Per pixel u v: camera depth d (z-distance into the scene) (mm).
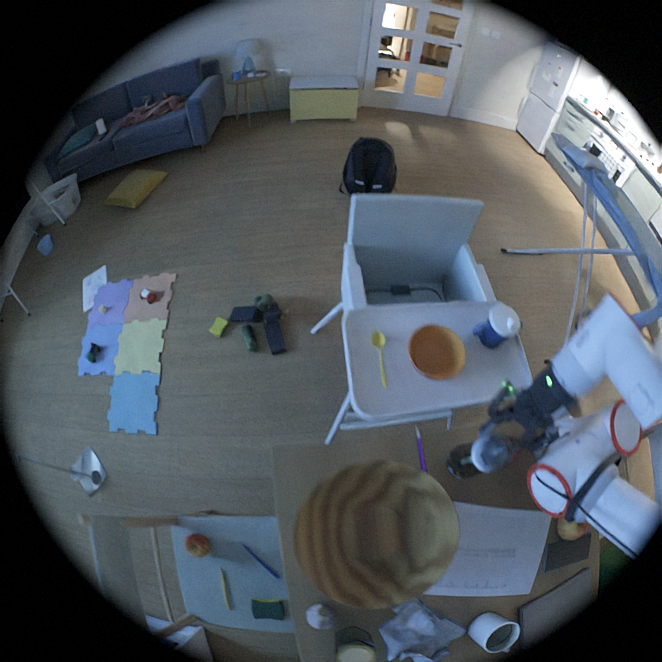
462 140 2601
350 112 2480
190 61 1713
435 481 510
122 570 415
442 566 442
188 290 1609
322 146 2314
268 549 728
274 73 2281
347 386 1439
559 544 502
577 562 481
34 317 1438
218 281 1646
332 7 1667
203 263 1696
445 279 1031
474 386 674
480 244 1916
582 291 1841
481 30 1828
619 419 429
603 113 1850
